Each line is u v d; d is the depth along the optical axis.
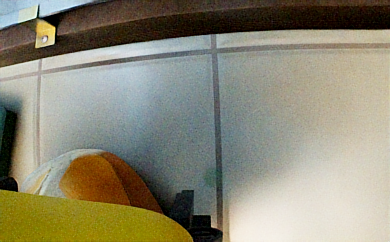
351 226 0.132
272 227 0.142
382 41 0.134
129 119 0.163
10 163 0.181
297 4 0.204
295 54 0.145
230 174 0.149
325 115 0.140
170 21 0.238
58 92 0.175
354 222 0.132
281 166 0.143
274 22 0.255
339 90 0.138
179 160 0.155
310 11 0.212
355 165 0.134
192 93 0.156
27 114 0.180
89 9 0.243
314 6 0.202
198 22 0.242
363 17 0.212
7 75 0.187
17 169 0.179
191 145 0.154
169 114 0.158
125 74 0.165
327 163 0.138
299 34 0.145
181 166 0.154
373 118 0.133
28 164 0.177
